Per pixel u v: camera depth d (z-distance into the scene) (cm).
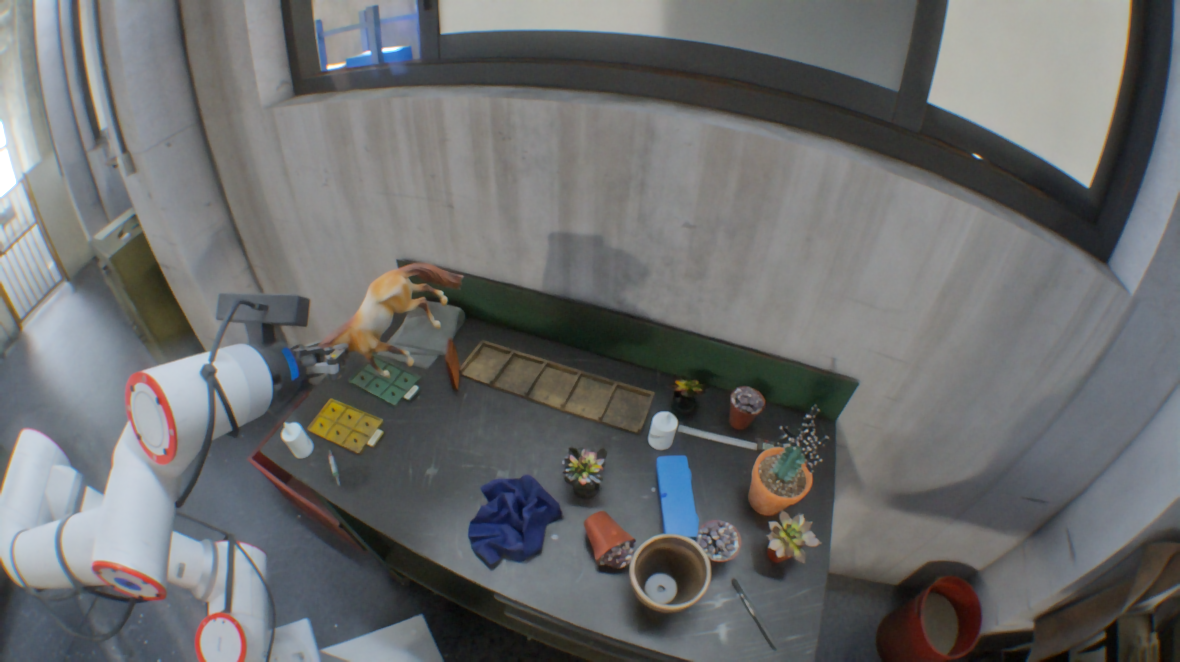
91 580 18.8
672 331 88.6
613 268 87.1
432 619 121.6
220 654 42.1
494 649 116.3
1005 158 53.8
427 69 83.5
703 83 68.2
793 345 82.3
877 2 47.7
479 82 82.3
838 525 113.8
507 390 90.8
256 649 46.9
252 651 45.7
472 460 78.9
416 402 88.2
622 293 90.2
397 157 87.7
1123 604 37.0
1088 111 37.4
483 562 64.7
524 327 104.0
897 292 66.2
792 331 80.4
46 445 28.8
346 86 92.5
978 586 100.7
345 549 136.0
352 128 86.3
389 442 80.6
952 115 55.1
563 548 67.3
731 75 66.2
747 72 64.8
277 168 104.1
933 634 94.5
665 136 66.2
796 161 60.5
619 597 61.3
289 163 101.0
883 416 83.7
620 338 95.1
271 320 37.9
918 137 59.2
